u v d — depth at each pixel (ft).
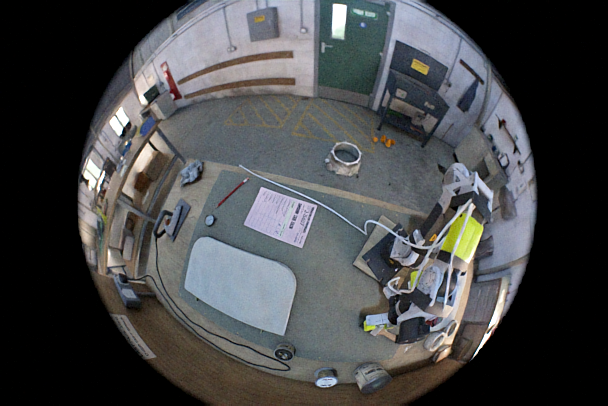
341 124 6.276
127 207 2.493
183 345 0.572
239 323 1.097
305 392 0.505
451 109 4.235
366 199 1.698
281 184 1.773
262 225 1.564
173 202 1.703
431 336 0.790
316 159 5.399
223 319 1.095
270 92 7.533
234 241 1.492
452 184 0.610
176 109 8.665
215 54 4.645
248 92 7.665
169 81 5.688
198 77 6.158
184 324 0.955
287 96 7.495
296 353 0.958
